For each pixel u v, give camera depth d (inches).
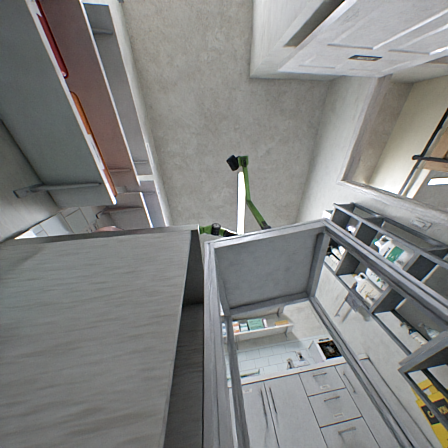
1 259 16.28
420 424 51.06
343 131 70.51
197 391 19.34
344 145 70.59
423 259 41.20
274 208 108.05
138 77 65.05
